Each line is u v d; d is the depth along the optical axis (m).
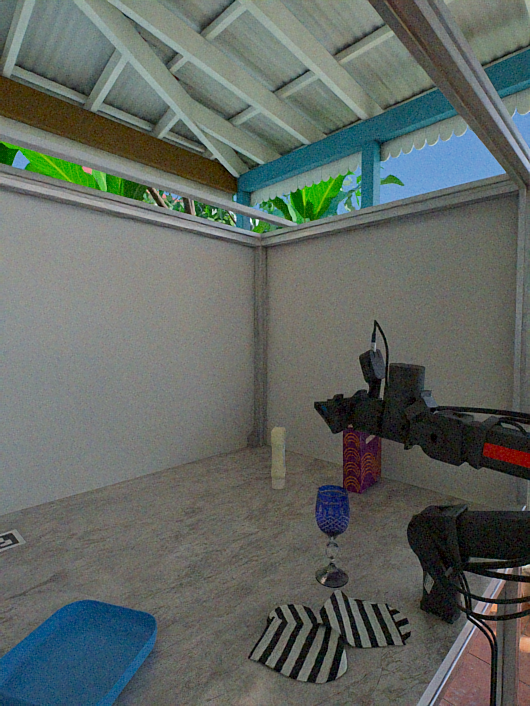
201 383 1.460
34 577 0.753
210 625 0.631
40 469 1.073
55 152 0.893
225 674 0.541
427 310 1.179
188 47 2.645
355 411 0.746
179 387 1.390
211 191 4.209
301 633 0.605
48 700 0.499
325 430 1.456
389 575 0.765
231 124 3.699
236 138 3.749
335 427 0.740
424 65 0.527
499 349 1.049
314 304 1.473
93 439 1.175
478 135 0.711
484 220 1.064
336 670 0.542
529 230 0.967
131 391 1.259
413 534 0.659
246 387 1.630
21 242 1.021
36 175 1.006
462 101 0.612
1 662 0.527
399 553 0.843
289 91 3.197
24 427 1.041
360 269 1.333
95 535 0.911
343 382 1.395
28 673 0.538
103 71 2.999
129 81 3.197
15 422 1.026
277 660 0.561
